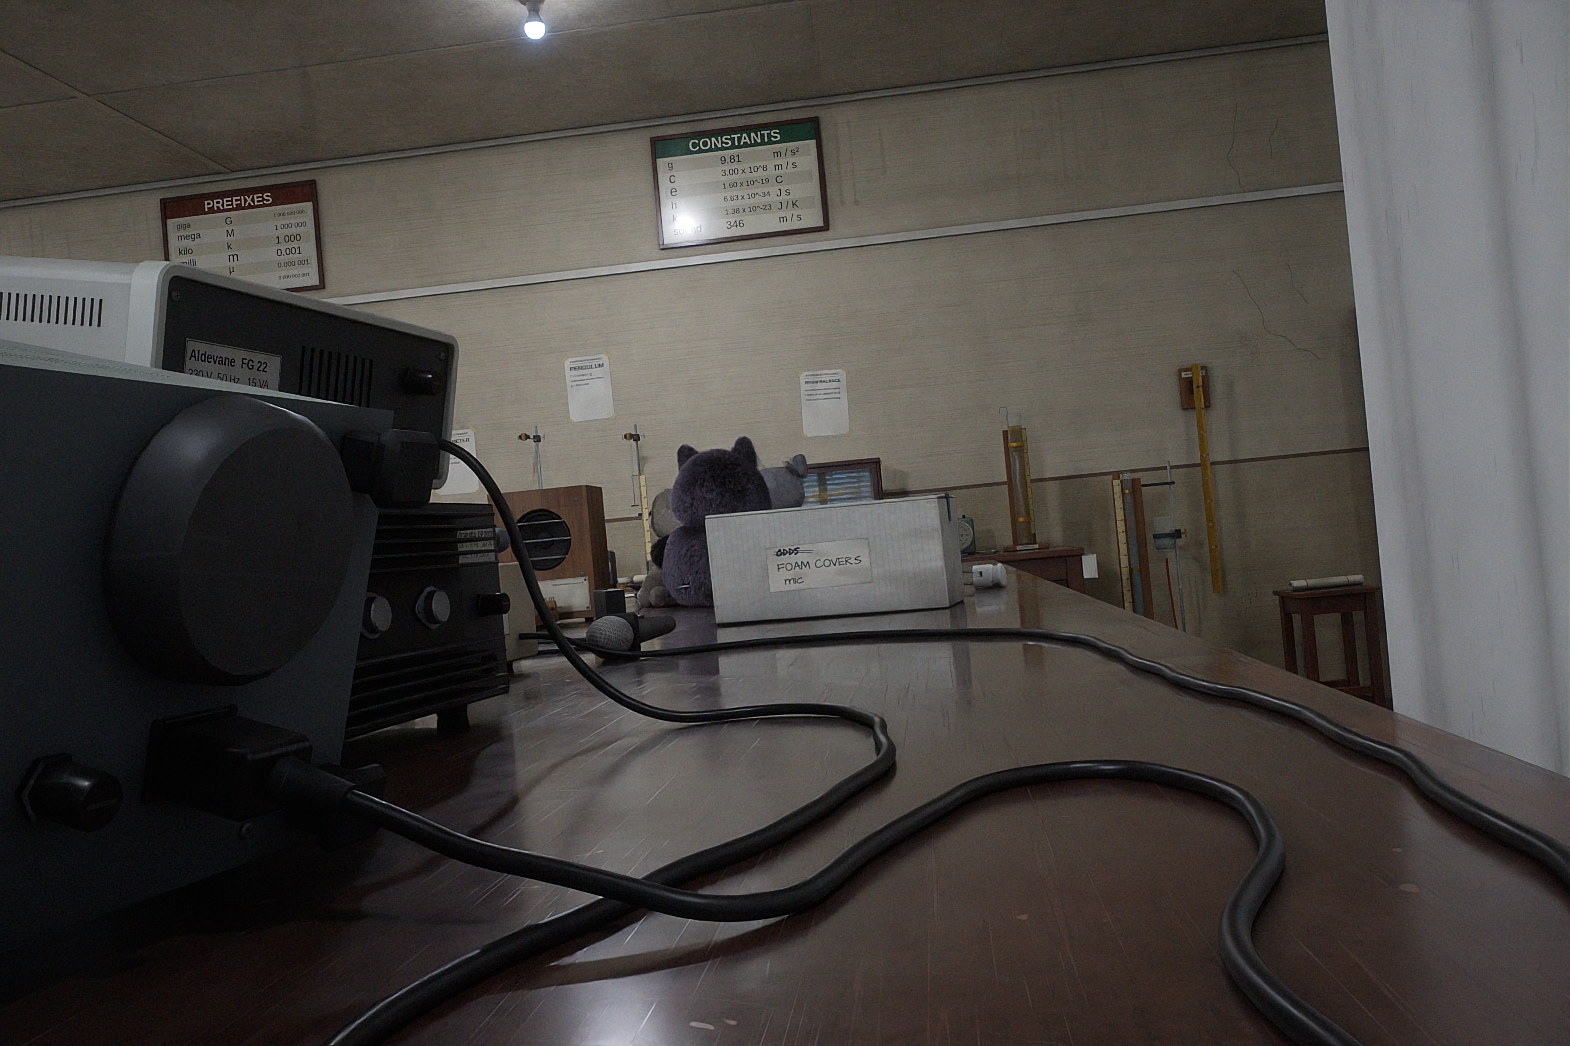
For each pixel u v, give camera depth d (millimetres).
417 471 405
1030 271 5906
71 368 336
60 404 304
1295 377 5780
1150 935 285
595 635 1232
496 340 6166
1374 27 950
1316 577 5762
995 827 401
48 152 5794
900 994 262
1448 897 292
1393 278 970
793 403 6014
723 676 975
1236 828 373
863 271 5986
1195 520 5819
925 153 5961
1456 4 828
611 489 6100
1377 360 1045
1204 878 325
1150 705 628
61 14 4472
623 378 6099
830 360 5998
